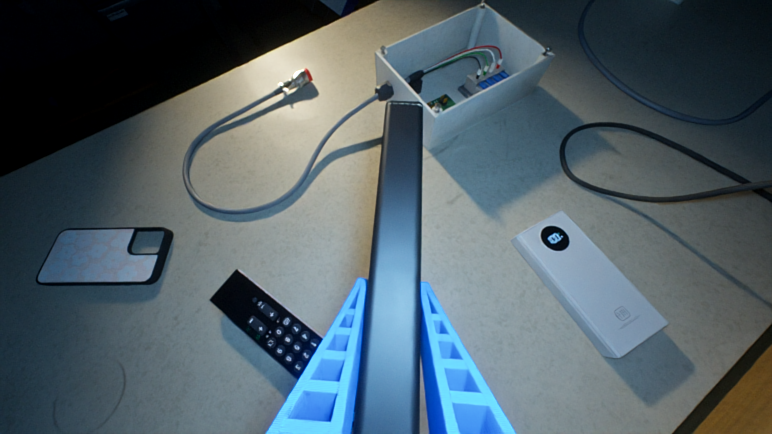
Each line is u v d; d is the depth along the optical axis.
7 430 0.271
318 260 0.324
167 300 0.314
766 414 0.224
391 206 0.103
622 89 0.401
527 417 0.253
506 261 0.312
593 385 0.260
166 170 0.389
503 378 0.266
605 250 0.311
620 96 0.400
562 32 0.463
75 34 1.622
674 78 0.409
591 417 0.250
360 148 0.387
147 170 0.391
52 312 0.315
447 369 0.065
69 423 0.270
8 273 0.338
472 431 0.059
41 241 0.353
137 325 0.304
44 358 0.296
